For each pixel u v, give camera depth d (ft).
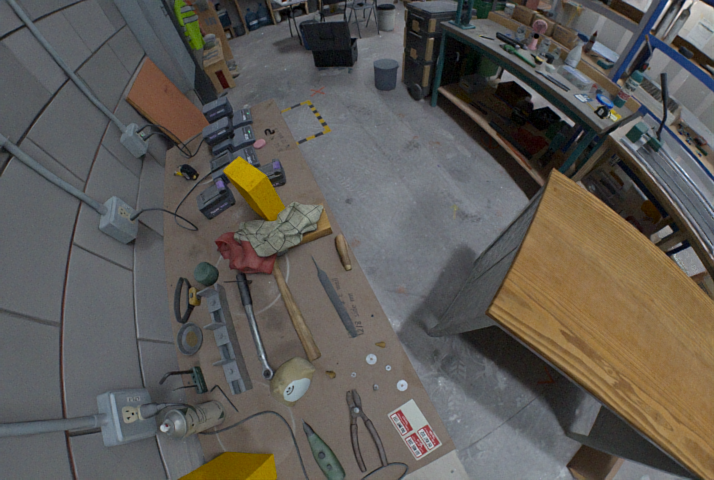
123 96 2.315
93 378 0.984
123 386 1.177
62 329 0.926
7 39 0.629
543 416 3.392
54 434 0.578
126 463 0.860
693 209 1.884
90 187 1.526
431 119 7.031
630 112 3.054
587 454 2.679
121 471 0.798
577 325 1.598
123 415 0.941
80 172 1.431
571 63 3.622
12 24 0.638
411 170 6.166
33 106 0.953
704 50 2.645
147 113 2.692
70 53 1.349
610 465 2.161
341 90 8.148
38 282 0.850
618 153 2.750
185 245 2.395
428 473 1.517
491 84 7.187
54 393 0.693
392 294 4.834
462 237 5.223
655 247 1.750
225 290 2.127
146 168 2.559
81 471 0.592
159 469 1.039
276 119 3.173
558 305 1.700
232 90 9.233
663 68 4.228
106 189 1.736
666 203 2.212
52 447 0.531
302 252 2.228
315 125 7.330
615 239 1.870
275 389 1.323
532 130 5.642
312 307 1.998
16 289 0.693
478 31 4.553
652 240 4.157
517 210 5.386
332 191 6.084
